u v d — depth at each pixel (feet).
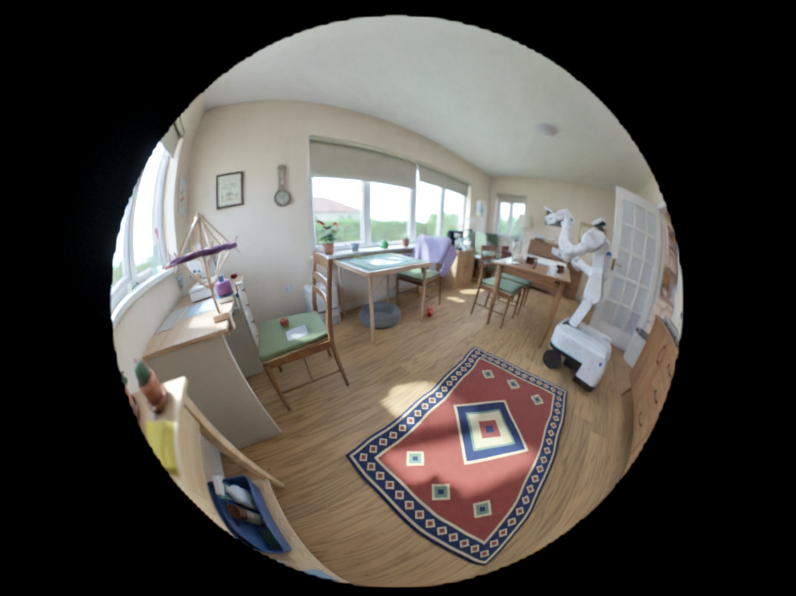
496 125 4.661
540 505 1.129
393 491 1.869
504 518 1.169
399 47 1.467
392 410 3.355
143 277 1.135
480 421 2.990
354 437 2.755
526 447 2.267
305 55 1.218
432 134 6.487
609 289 4.372
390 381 4.095
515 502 1.374
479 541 0.899
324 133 4.366
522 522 0.963
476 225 12.298
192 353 1.363
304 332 3.182
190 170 2.143
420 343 5.507
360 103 4.077
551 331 5.904
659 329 1.190
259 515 0.725
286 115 3.298
